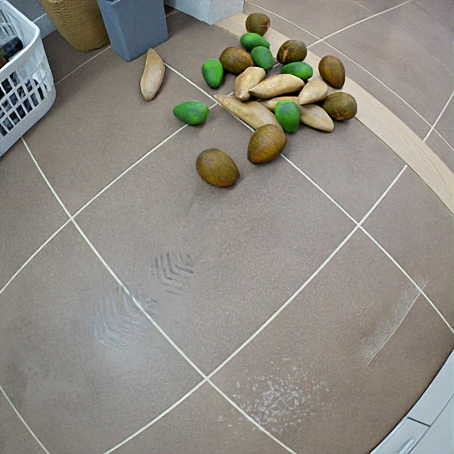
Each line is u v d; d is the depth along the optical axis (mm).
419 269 616
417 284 605
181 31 846
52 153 699
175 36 837
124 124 724
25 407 497
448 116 770
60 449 470
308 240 635
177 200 660
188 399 532
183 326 578
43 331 563
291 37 842
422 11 1020
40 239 628
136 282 604
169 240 632
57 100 759
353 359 557
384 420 506
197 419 519
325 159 697
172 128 719
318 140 713
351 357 559
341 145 711
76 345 558
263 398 535
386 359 554
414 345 561
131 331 573
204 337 572
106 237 632
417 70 833
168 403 529
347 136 720
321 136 717
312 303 594
